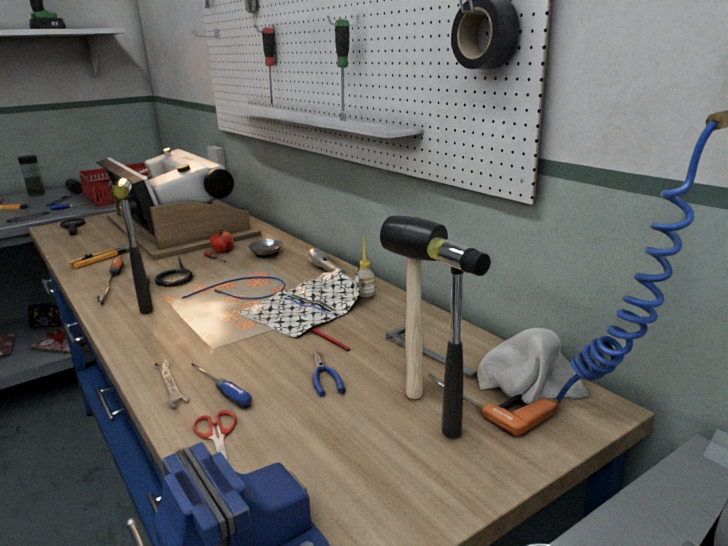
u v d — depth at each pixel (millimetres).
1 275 2731
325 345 1206
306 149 1683
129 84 2804
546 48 967
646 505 767
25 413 2448
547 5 925
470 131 1129
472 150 1137
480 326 1282
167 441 932
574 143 972
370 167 1480
